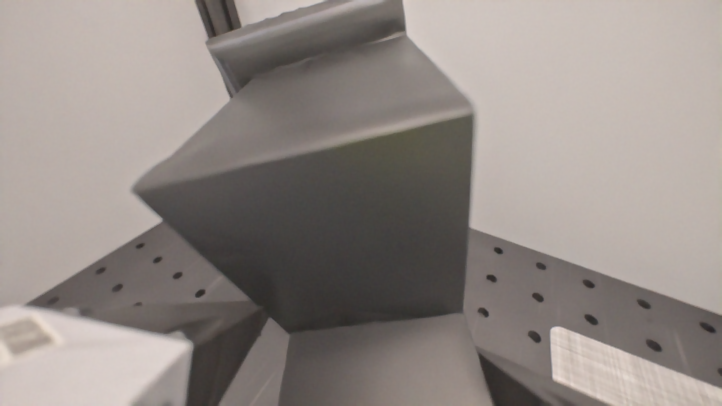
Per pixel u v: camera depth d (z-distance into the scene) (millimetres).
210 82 411
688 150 214
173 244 377
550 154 270
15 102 258
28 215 290
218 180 63
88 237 343
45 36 261
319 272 90
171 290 319
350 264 87
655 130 218
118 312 69
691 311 277
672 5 177
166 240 384
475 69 261
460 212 71
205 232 75
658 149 224
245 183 63
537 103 250
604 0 192
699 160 214
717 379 230
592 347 252
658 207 248
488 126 286
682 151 217
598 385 229
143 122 353
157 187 64
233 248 81
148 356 52
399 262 87
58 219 312
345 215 71
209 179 62
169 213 70
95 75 300
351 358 111
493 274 320
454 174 62
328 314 113
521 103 257
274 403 228
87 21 281
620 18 193
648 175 238
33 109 269
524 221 330
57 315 57
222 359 76
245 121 82
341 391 103
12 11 240
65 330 54
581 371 237
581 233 301
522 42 230
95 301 311
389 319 117
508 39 234
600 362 242
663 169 230
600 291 298
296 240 78
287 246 80
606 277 312
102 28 293
